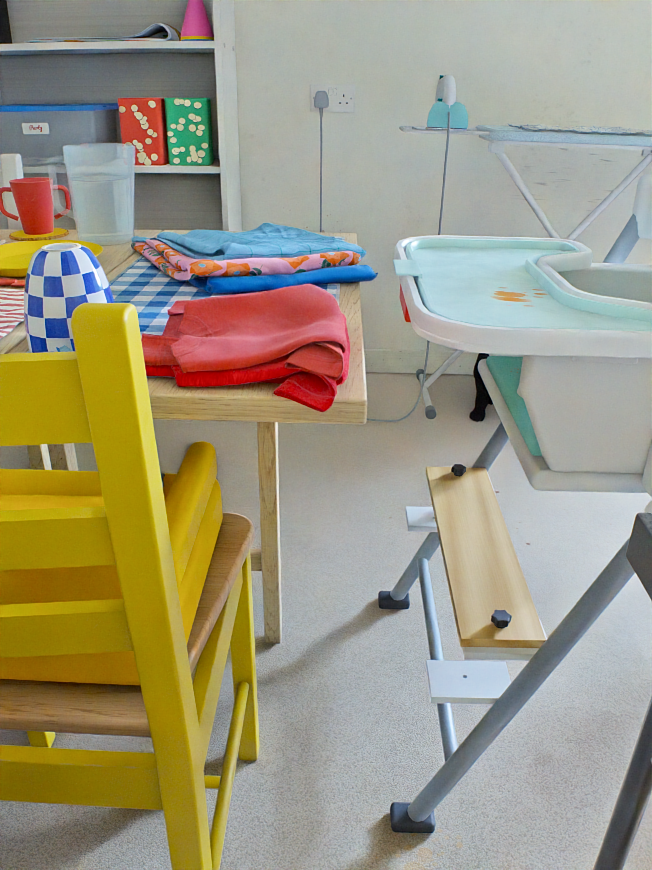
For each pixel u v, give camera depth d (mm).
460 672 967
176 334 702
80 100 2252
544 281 889
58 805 1042
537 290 880
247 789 1076
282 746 1149
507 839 1003
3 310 795
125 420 417
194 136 2086
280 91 2255
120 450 428
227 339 639
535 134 1917
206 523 803
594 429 788
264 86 2249
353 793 1072
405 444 2136
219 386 604
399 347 2636
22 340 714
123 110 2056
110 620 525
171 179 2358
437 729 1183
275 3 2140
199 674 722
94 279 651
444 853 984
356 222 2435
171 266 943
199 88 2228
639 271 1066
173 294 864
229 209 2168
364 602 1479
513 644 895
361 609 1459
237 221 2338
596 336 687
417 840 1002
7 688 670
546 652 861
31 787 637
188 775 599
